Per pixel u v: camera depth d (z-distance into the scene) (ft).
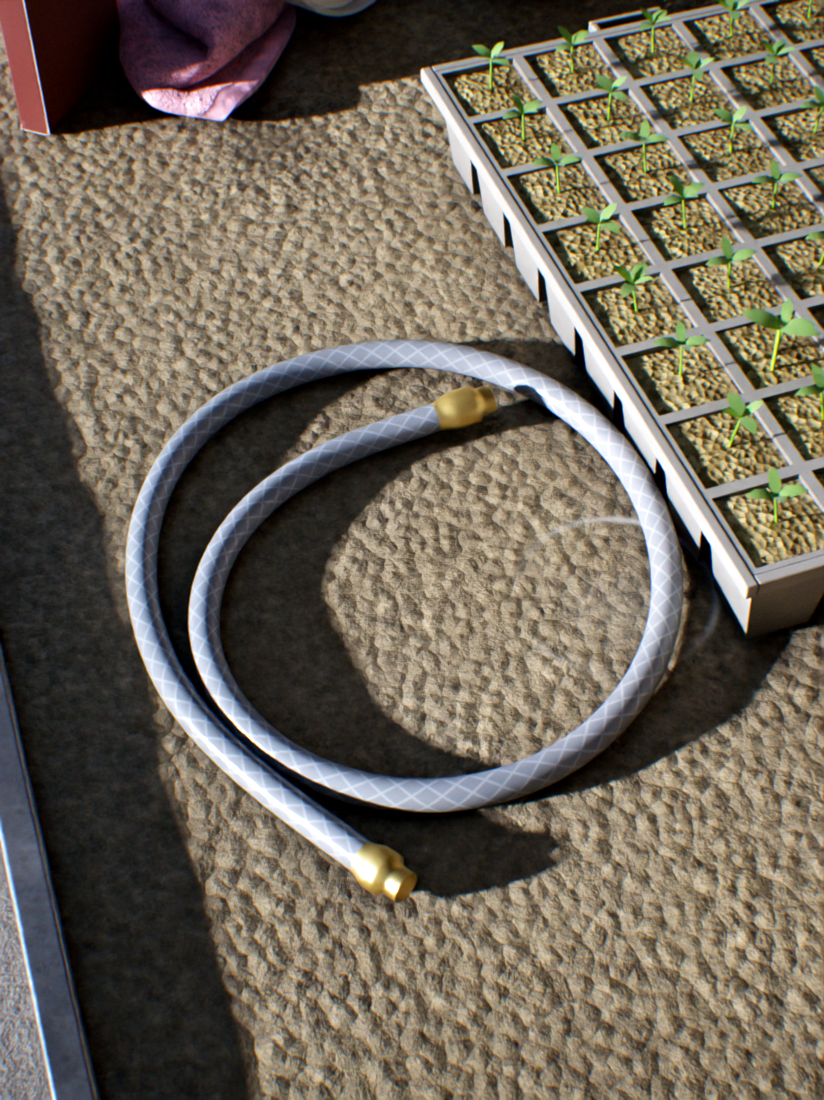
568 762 2.179
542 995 2.018
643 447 2.487
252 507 2.448
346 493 2.519
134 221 2.915
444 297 2.783
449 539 2.463
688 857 2.134
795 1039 1.983
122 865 2.131
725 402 2.391
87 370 2.687
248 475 2.544
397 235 2.883
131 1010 2.012
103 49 3.149
